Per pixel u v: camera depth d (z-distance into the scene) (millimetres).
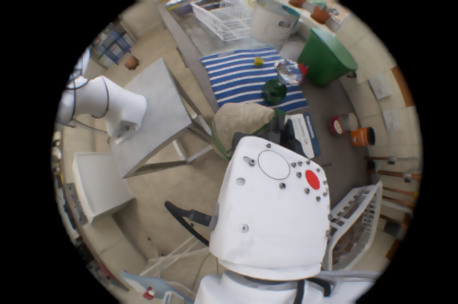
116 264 530
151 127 335
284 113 155
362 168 369
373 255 175
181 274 818
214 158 1242
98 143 1137
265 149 95
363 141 288
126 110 248
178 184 1229
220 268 829
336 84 355
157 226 1222
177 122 340
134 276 356
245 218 60
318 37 167
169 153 1218
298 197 74
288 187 77
